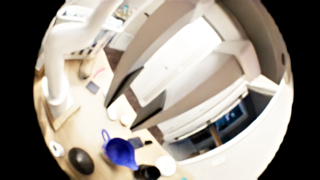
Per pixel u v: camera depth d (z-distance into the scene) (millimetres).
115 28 344
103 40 364
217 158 428
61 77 107
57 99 103
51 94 77
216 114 1332
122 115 381
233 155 325
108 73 495
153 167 255
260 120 314
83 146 153
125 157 226
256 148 178
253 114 1557
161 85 1815
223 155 409
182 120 1722
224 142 1949
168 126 1863
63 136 96
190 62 1539
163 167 297
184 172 373
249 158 170
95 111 294
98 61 468
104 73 465
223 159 366
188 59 1545
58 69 80
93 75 375
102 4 89
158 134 1812
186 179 309
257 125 320
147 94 1972
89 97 302
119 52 2735
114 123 339
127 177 182
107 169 158
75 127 170
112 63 2109
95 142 208
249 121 1627
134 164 177
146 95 1986
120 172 184
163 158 346
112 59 2203
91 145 185
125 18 3061
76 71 287
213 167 363
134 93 2127
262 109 1023
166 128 1890
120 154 243
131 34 2624
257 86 654
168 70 1723
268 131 162
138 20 2222
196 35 1418
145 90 1981
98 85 377
